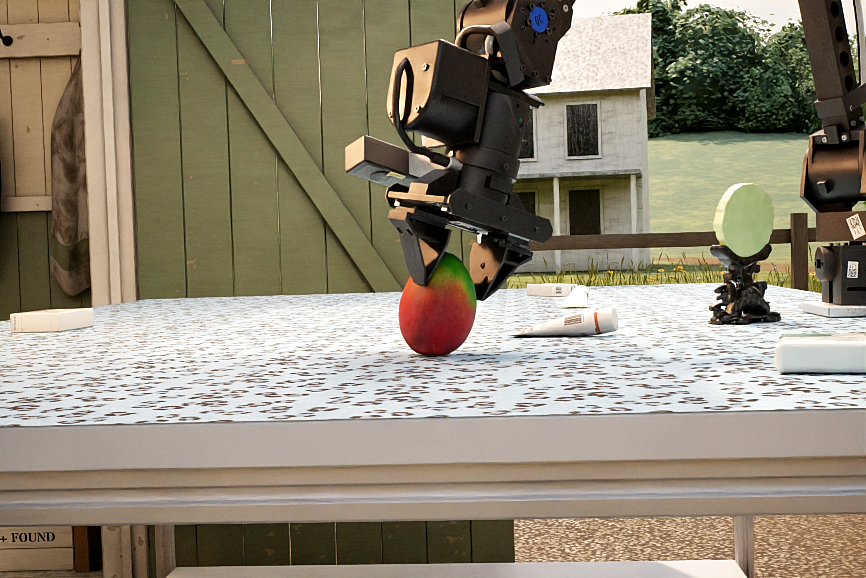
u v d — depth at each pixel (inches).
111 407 28.04
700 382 29.27
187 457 25.19
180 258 111.15
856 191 50.14
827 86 50.06
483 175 36.93
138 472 25.68
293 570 94.29
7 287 141.71
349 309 69.89
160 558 95.26
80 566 128.08
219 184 111.44
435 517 25.27
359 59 112.95
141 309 78.41
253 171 111.86
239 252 111.92
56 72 140.50
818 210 52.10
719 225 47.94
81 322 59.51
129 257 111.54
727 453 24.40
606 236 315.15
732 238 48.27
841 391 26.77
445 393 28.69
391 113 36.35
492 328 50.34
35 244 141.39
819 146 51.63
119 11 110.68
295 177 111.96
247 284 112.12
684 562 93.01
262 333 51.75
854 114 50.23
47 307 141.64
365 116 113.20
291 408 26.84
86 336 53.43
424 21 113.72
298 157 111.64
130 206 111.36
